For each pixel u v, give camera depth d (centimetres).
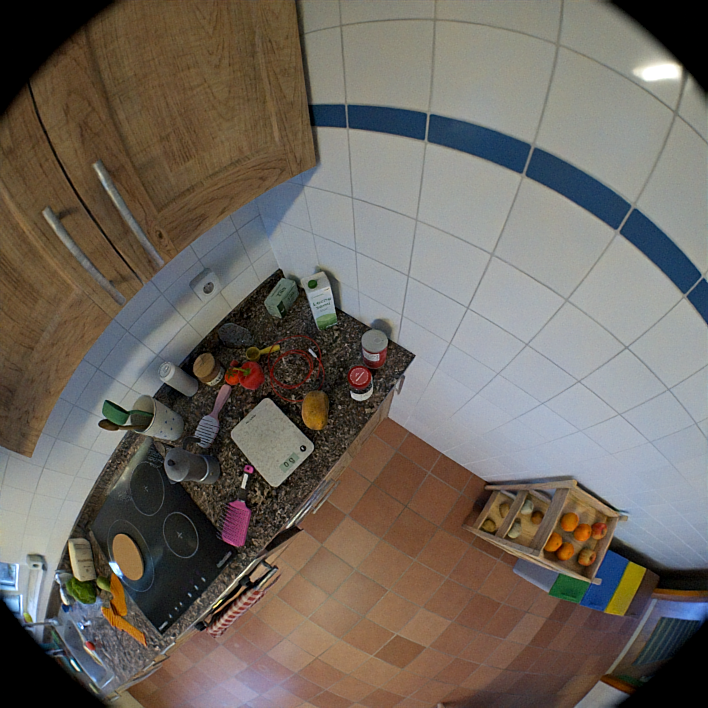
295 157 36.4
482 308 47.9
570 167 18.6
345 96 27.5
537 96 14.1
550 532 58.7
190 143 21.1
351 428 69.6
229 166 28.5
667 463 29.5
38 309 13.6
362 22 14.2
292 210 61.0
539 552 53.8
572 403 47.0
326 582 112.1
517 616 87.4
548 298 35.4
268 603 102.8
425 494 136.7
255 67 18.7
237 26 10.7
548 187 22.8
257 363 73.8
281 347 82.5
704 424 17.2
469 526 115.4
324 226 59.0
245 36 13.0
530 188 24.7
